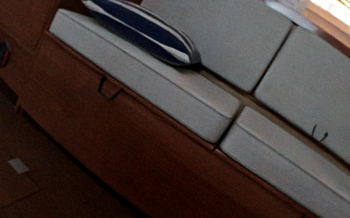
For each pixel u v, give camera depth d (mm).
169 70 773
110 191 854
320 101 1019
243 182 679
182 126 703
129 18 780
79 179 833
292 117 1070
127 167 786
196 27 1152
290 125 1142
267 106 1108
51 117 864
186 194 735
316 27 1041
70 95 826
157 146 746
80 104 816
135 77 725
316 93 1022
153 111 738
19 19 876
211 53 1148
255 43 1081
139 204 789
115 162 798
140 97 733
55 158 854
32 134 890
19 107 928
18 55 893
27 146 818
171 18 1184
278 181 631
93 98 797
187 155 721
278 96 1079
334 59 983
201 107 675
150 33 773
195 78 892
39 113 882
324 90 1009
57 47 824
